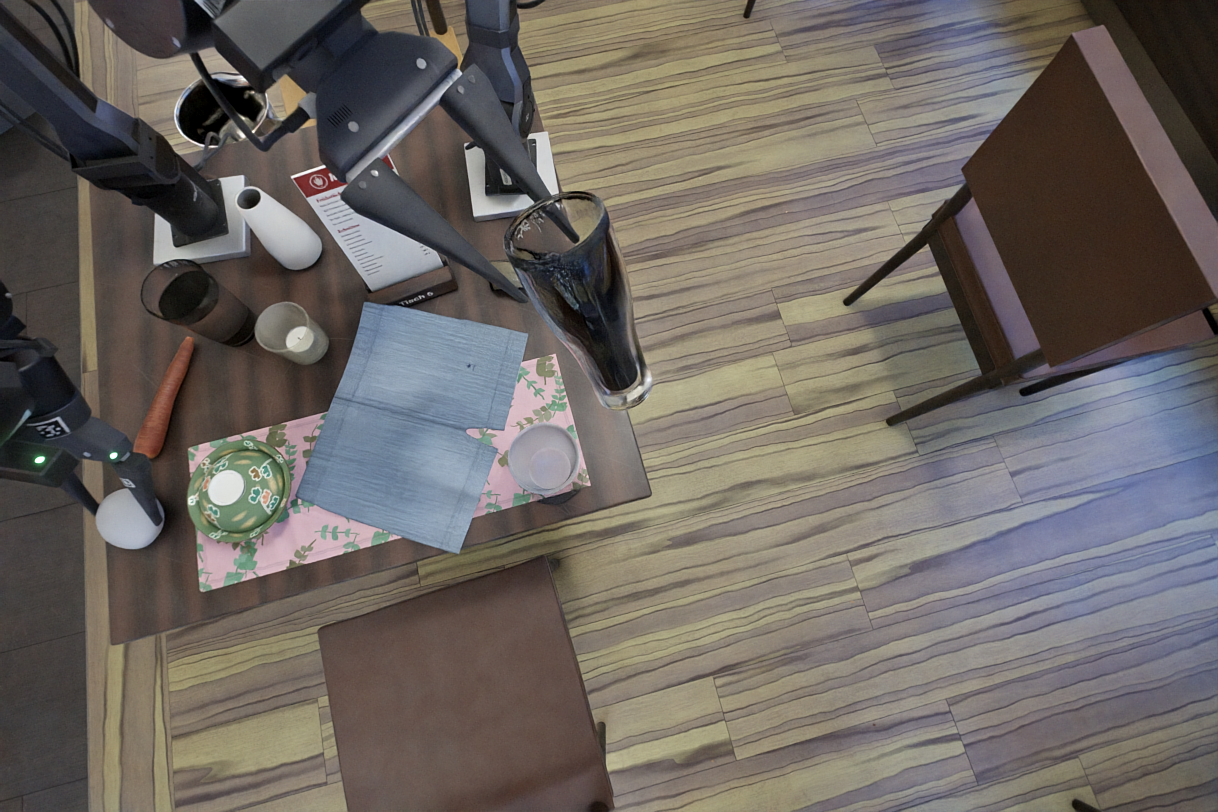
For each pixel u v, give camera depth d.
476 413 0.733
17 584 1.385
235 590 0.678
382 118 0.326
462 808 0.867
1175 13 1.606
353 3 0.272
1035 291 0.942
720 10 1.864
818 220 1.659
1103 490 1.456
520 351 0.756
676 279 1.608
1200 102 1.599
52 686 1.326
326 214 0.632
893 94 1.778
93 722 1.307
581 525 1.428
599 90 1.778
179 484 0.711
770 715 1.317
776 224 1.655
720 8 1.866
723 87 1.783
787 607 1.379
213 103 1.558
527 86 0.659
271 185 0.825
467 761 0.883
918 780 1.283
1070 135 0.807
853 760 1.293
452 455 0.719
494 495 0.708
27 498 1.439
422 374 0.747
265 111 1.604
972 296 1.130
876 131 1.742
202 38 0.270
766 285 1.604
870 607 1.379
